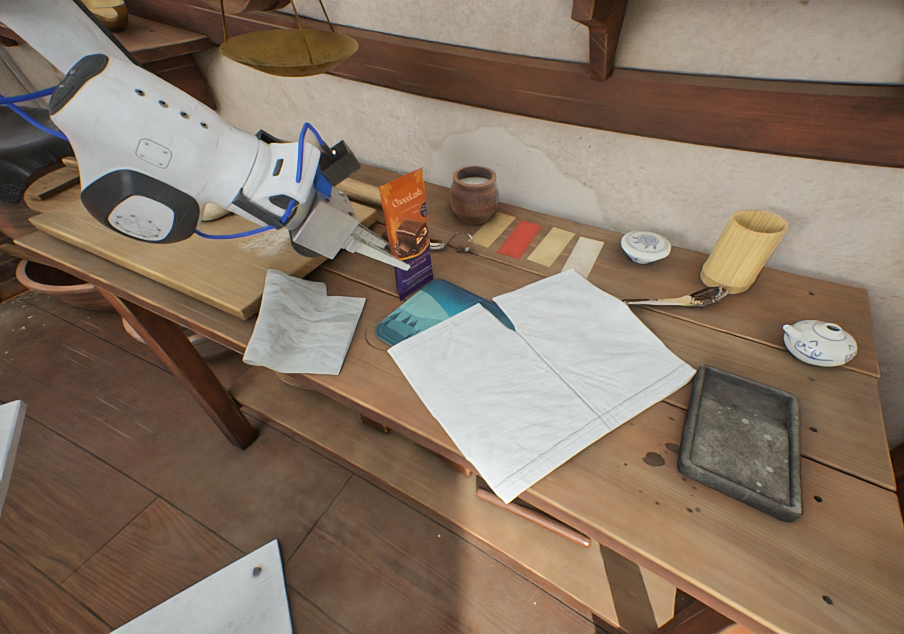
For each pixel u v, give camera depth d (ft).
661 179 2.526
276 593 3.408
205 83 3.844
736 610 1.327
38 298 5.831
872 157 2.046
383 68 2.897
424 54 2.698
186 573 3.568
